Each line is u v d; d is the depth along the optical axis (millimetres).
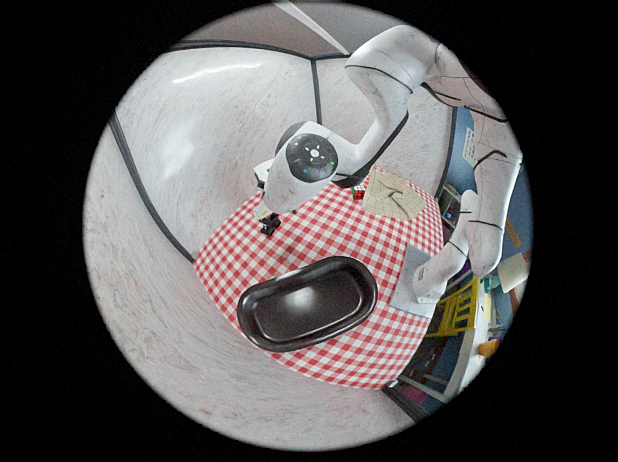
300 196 190
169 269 191
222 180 509
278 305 366
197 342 80
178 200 329
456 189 755
